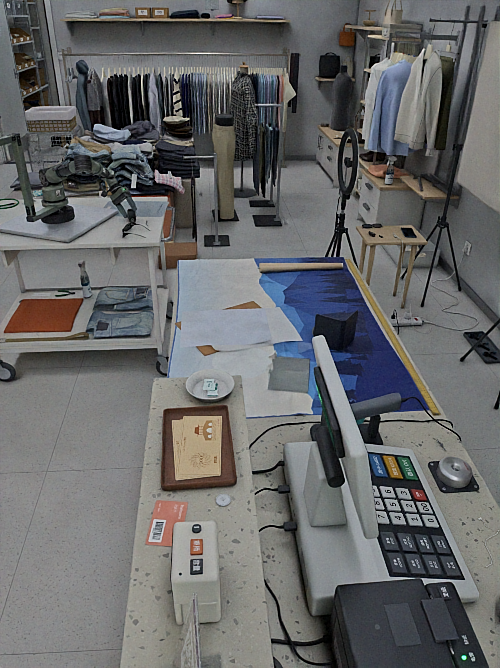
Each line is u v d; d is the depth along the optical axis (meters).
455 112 3.854
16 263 3.105
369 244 3.242
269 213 5.196
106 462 2.340
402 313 3.527
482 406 2.706
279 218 5.025
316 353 0.901
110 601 1.785
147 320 2.871
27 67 8.684
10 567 1.885
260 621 0.684
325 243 4.555
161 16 5.748
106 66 6.233
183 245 4.190
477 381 2.890
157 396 1.082
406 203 4.445
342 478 0.844
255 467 1.143
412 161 4.714
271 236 4.674
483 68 2.875
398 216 4.505
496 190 2.804
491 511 1.046
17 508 2.112
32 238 2.451
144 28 6.045
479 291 3.618
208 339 1.569
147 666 0.633
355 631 0.703
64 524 2.052
